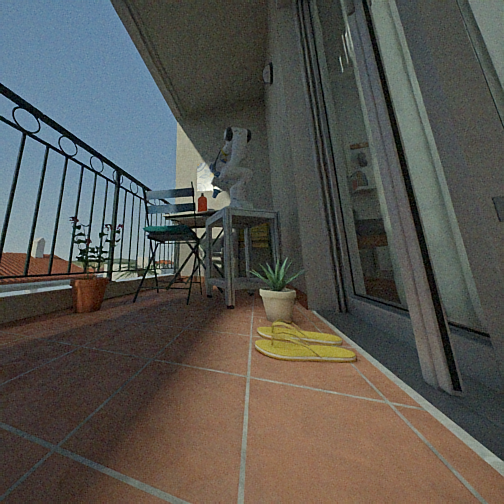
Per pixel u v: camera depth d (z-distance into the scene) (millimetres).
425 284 367
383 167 453
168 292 1575
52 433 267
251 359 473
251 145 2572
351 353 479
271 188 2376
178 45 2060
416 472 217
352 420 289
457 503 189
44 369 428
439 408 311
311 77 1204
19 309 818
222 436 262
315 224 1040
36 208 944
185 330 679
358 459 232
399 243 418
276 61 1471
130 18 1713
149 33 1952
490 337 353
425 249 375
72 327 710
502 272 332
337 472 217
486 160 366
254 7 1754
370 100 486
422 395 342
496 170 359
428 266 369
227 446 248
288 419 291
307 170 1106
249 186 2472
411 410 309
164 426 278
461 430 272
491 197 354
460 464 226
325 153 1060
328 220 998
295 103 1206
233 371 421
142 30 1849
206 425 280
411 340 537
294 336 590
